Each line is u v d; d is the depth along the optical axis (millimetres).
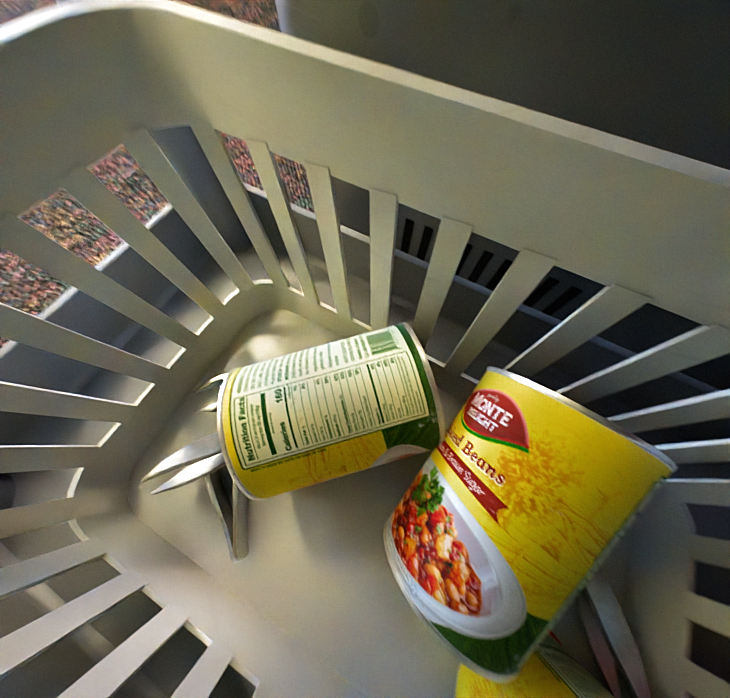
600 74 113
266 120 102
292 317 222
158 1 92
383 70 77
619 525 90
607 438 87
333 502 172
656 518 159
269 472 119
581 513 88
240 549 150
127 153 509
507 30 116
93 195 111
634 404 197
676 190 64
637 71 108
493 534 95
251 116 104
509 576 92
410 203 100
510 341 208
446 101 72
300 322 221
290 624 149
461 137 77
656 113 114
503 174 79
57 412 131
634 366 106
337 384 121
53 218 445
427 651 146
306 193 474
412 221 223
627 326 205
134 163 499
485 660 93
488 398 116
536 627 93
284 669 131
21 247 100
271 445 116
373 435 120
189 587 144
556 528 89
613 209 73
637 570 157
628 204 70
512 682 116
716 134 111
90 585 159
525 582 91
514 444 99
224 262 177
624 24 101
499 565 93
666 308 85
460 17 119
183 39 94
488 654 93
